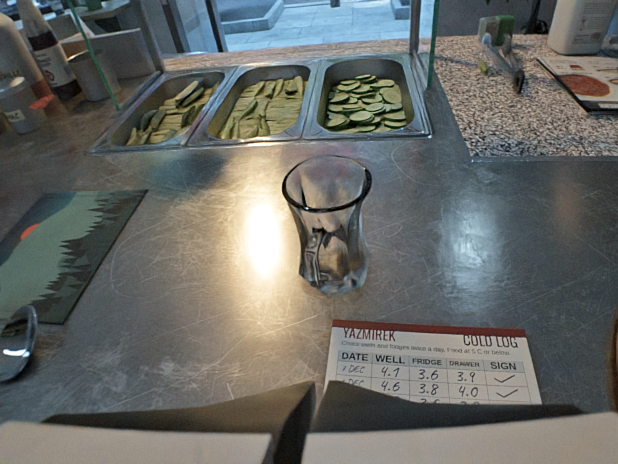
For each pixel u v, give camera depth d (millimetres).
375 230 363
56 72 717
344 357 262
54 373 281
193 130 560
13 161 572
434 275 316
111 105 690
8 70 692
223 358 279
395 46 753
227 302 318
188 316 311
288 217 391
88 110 689
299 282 326
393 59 694
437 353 256
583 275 296
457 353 254
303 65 720
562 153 424
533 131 465
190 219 407
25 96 625
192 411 57
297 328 292
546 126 472
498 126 482
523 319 274
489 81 588
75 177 505
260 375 266
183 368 276
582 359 245
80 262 372
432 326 271
